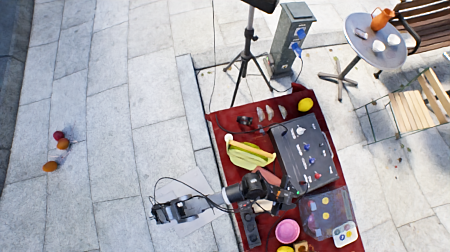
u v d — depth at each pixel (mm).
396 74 2063
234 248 1452
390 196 1634
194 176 1619
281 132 979
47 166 1509
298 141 965
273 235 916
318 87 1986
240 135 1073
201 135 1735
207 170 1646
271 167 1021
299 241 899
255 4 791
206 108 1915
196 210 638
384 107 1924
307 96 1141
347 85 1999
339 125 1862
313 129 983
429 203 1607
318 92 1969
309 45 2114
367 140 1813
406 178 1683
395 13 1525
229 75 2021
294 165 930
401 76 2056
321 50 2134
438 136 1818
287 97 1139
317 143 961
